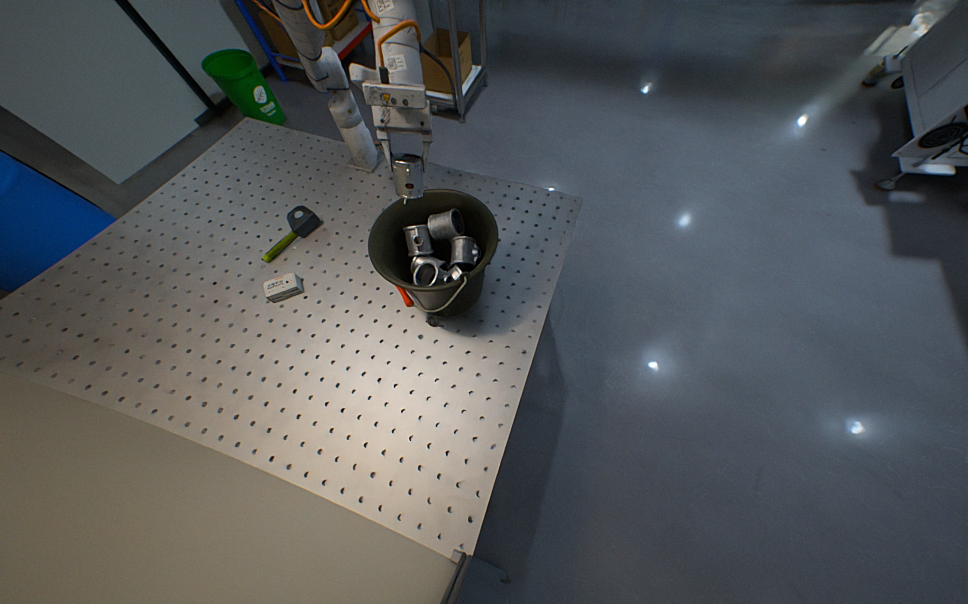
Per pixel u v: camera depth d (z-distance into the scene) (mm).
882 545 1315
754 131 2452
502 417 775
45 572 291
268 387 832
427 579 514
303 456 751
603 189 2253
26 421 594
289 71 3089
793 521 1344
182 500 471
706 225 2066
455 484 712
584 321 1782
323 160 1246
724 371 1627
